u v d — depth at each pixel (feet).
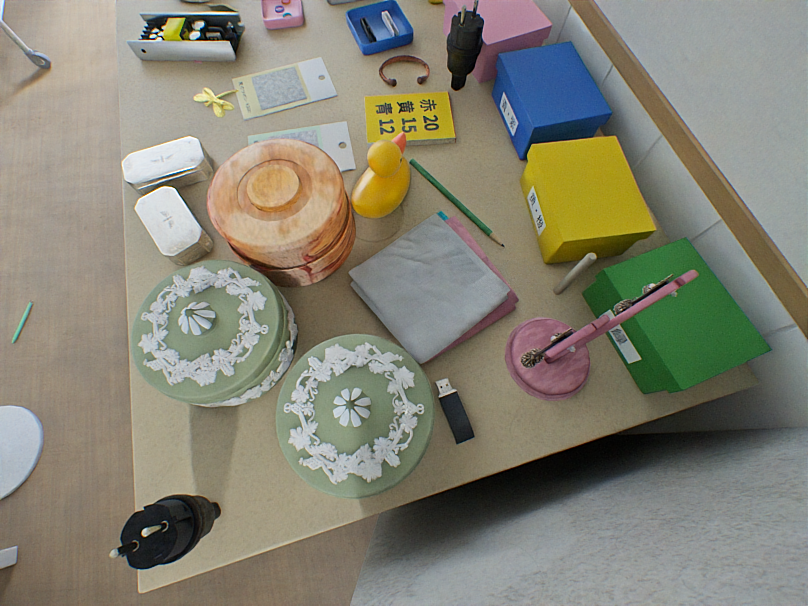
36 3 5.665
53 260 4.119
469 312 1.151
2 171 4.546
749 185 1.020
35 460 3.367
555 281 1.251
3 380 3.651
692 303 1.040
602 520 0.828
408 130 1.447
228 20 1.606
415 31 1.690
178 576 0.952
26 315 3.871
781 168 0.938
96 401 3.584
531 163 1.258
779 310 1.026
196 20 1.614
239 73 1.590
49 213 4.336
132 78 1.577
